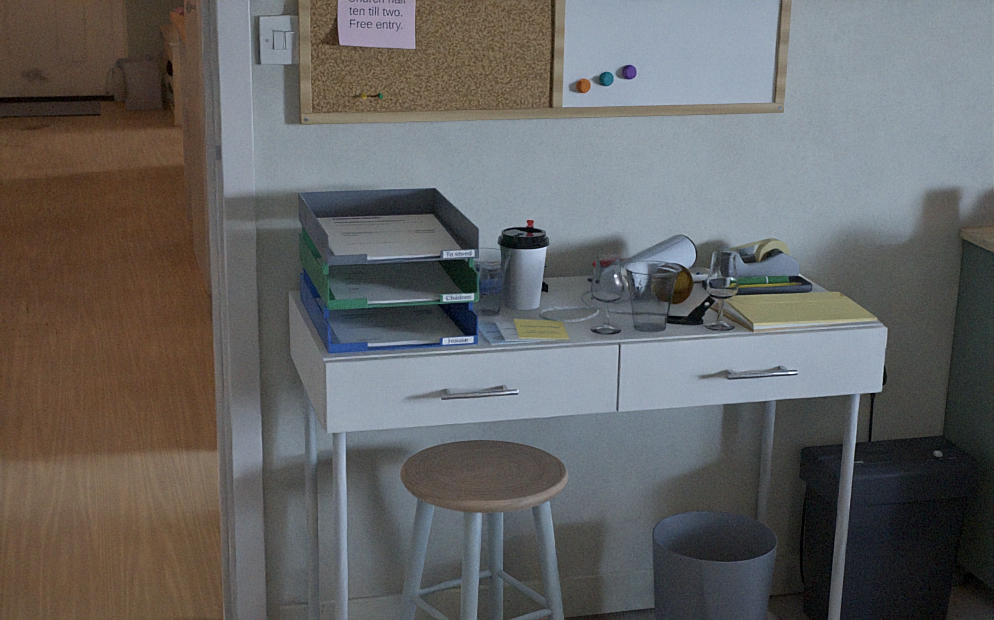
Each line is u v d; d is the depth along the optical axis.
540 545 2.910
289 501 3.088
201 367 4.829
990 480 3.258
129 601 3.343
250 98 2.828
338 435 2.633
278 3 2.806
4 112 9.132
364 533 3.149
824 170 3.181
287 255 2.943
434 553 3.203
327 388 2.562
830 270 3.250
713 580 2.970
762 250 3.092
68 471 4.019
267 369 2.998
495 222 3.031
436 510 3.176
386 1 2.840
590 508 3.266
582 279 3.066
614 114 3.009
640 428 3.242
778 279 3.034
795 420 3.333
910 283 3.309
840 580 2.982
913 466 3.165
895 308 3.317
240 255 2.906
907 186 3.240
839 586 2.985
